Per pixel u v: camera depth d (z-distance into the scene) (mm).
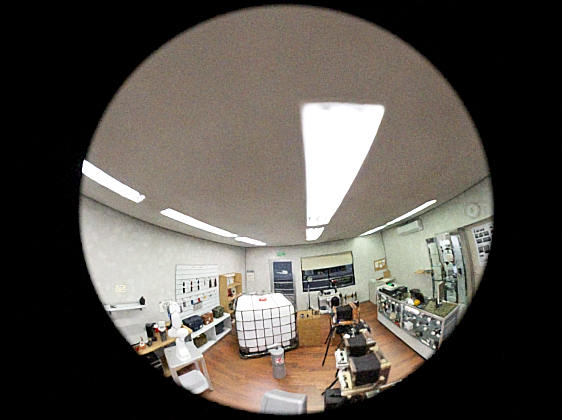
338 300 1431
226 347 1128
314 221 1350
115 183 273
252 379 522
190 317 1104
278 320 1512
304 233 1871
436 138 190
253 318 1405
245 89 167
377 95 156
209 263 2263
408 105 143
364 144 338
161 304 820
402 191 645
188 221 1094
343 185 654
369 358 278
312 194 855
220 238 2136
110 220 437
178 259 1474
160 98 106
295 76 148
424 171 396
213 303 1906
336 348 1101
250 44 75
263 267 3819
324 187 723
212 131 254
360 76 125
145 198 481
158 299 816
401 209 1102
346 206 874
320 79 151
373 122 244
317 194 720
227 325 1773
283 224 1252
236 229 1390
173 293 1123
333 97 190
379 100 166
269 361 936
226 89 156
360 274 3087
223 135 276
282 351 882
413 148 280
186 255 1682
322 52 93
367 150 342
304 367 783
